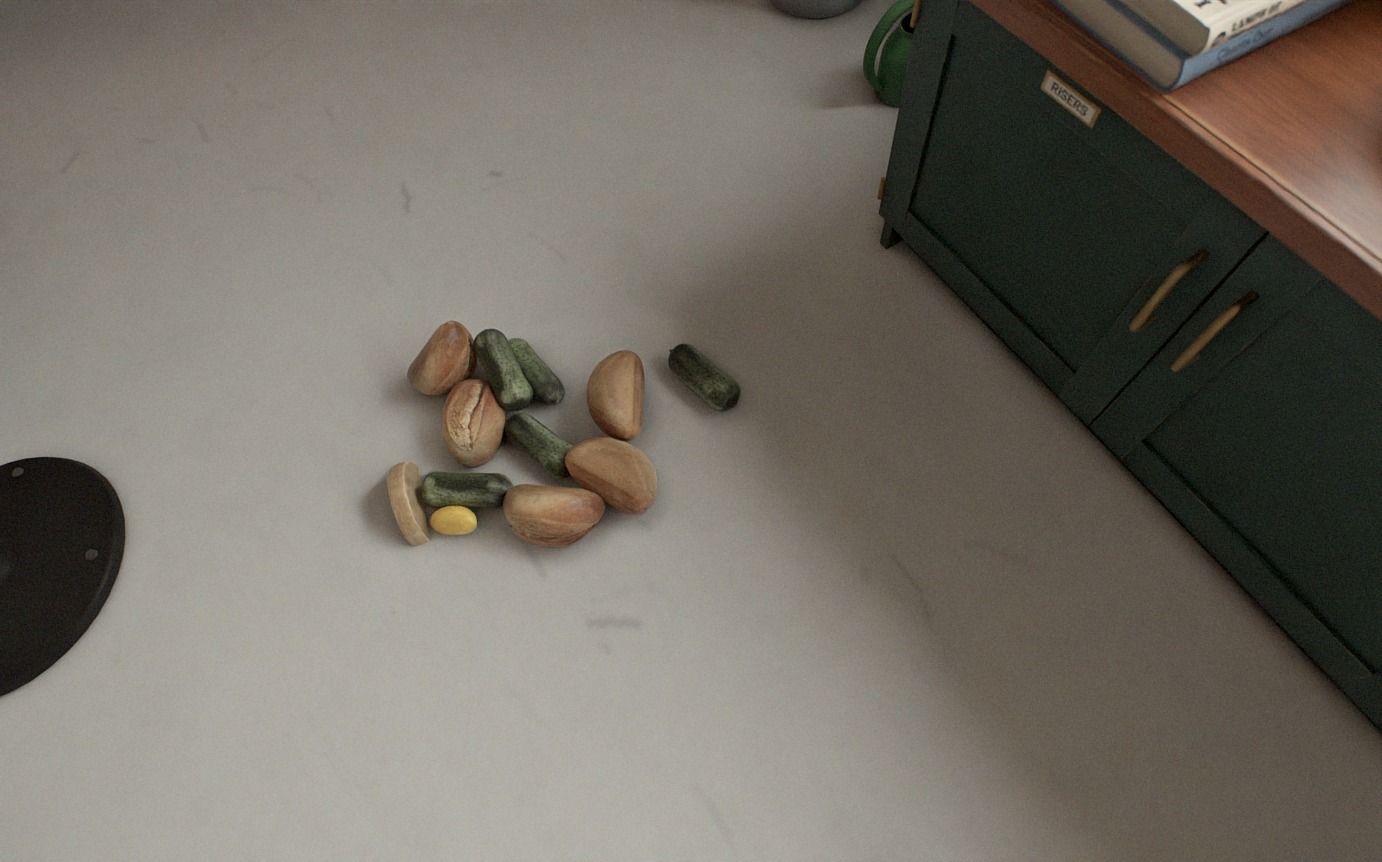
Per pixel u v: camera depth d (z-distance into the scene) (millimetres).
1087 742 935
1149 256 784
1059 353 1003
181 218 1426
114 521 1134
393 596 1076
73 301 1356
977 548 1051
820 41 1517
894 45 1330
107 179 1488
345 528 1126
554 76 1524
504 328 1263
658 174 1388
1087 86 708
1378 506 701
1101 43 691
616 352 1130
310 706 1016
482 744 982
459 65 1559
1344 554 765
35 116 1591
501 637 1041
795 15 1547
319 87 1561
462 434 1101
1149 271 794
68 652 1070
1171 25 633
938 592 1028
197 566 1115
